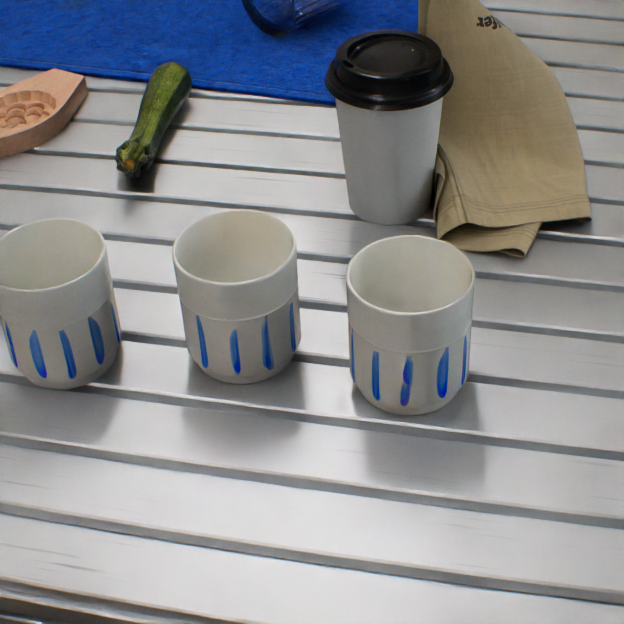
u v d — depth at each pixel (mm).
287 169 992
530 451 737
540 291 856
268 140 1025
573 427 752
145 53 1151
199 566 678
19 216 953
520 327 833
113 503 717
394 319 707
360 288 767
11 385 800
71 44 1174
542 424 755
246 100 1088
